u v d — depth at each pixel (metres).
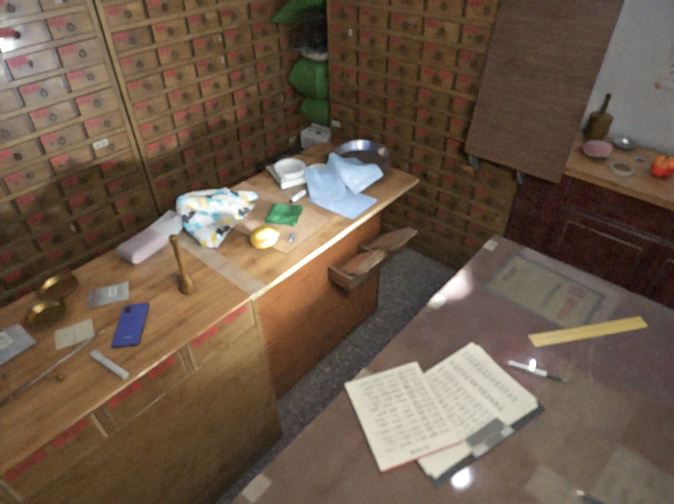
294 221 1.579
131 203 2.314
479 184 2.293
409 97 2.312
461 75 2.064
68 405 1.046
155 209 2.455
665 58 1.827
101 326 1.240
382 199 1.728
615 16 1.525
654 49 1.837
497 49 1.828
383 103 2.442
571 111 1.730
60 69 1.812
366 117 2.571
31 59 1.717
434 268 2.723
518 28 1.746
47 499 1.049
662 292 1.877
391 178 1.851
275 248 1.496
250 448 1.723
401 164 2.564
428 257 2.803
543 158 1.865
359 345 2.274
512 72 1.822
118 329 1.220
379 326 2.371
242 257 1.468
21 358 1.153
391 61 2.266
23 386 1.078
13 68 1.683
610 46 1.941
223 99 2.499
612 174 1.847
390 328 2.359
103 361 1.127
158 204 2.456
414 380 0.967
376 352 2.239
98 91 1.962
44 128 1.859
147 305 1.291
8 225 1.903
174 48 2.155
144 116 2.184
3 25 1.599
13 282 2.018
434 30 2.033
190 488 1.515
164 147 2.330
